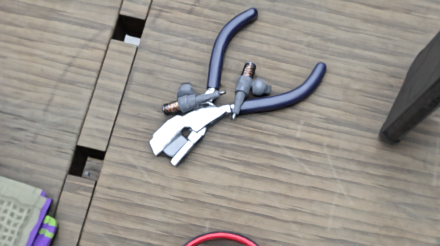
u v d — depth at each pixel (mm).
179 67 417
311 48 422
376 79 415
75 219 383
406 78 405
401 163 397
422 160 398
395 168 396
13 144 398
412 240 381
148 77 414
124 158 396
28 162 394
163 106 399
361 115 407
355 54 421
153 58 418
